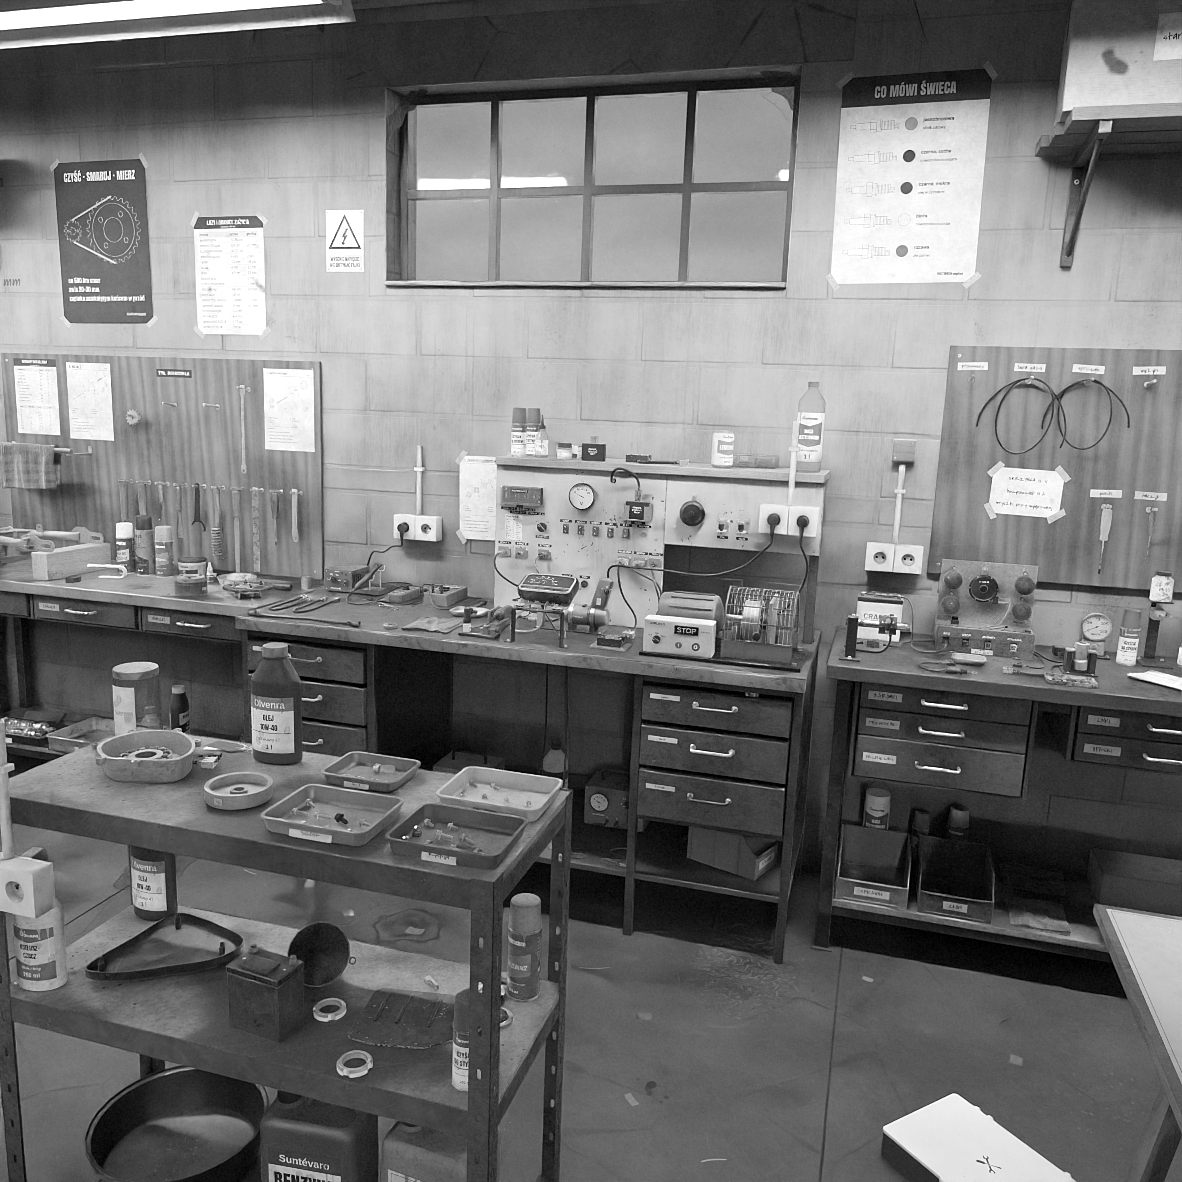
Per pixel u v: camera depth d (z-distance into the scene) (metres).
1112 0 2.456
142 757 1.933
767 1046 2.509
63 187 3.840
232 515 3.856
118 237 3.808
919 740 2.773
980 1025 2.628
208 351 3.786
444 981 1.956
